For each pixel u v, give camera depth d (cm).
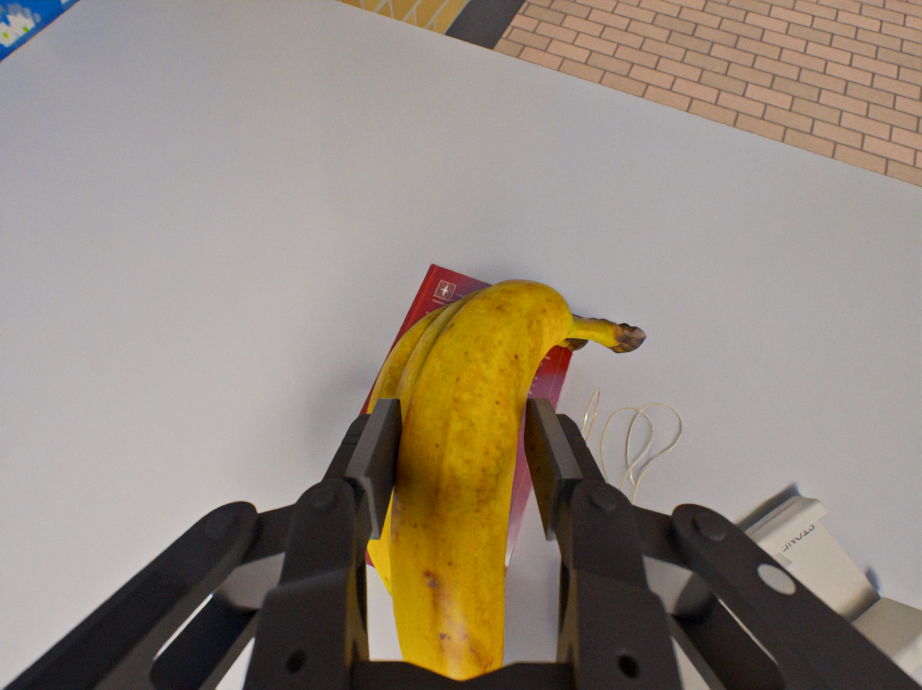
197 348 22.6
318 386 21.8
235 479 20.1
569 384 21.7
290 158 27.6
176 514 19.5
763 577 5.4
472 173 27.0
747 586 5.3
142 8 33.7
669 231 25.2
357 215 25.8
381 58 31.2
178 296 23.8
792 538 17.5
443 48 31.6
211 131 28.6
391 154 27.7
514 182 26.7
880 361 22.0
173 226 25.7
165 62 31.3
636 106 29.1
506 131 28.3
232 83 30.4
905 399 21.2
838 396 21.3
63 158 27.8
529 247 24.8
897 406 21.1
